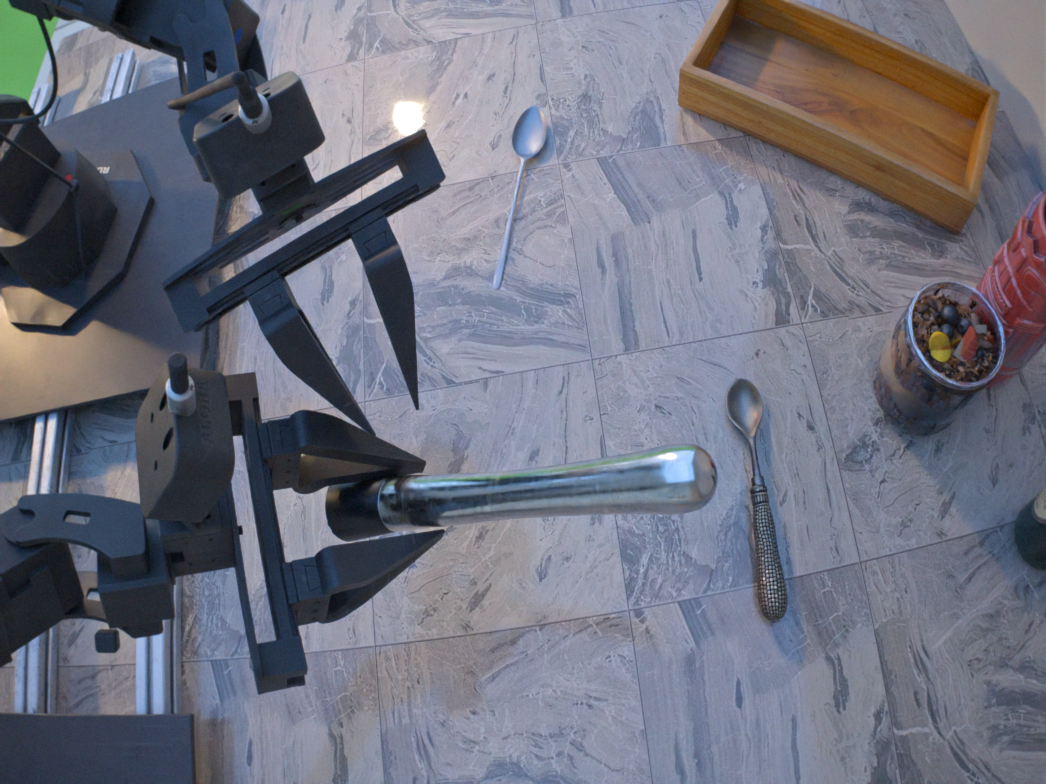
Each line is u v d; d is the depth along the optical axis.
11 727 0.518
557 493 0.343
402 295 0.361
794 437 0.586
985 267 0.624
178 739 0.507
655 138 0.712
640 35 0.769
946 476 0.558
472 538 0.584
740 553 0.557
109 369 0.640
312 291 0.688
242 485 0.621
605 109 0.733
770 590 0.523
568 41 0.776
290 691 0.551
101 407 0.668
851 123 0.685
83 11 0.300
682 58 0.751
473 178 0.716
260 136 0.257
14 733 0.516
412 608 0.568
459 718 0.533
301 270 0.698
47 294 0.674
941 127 0.675
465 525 0.589
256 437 0.369
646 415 0.607
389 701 0.542
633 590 0.556
